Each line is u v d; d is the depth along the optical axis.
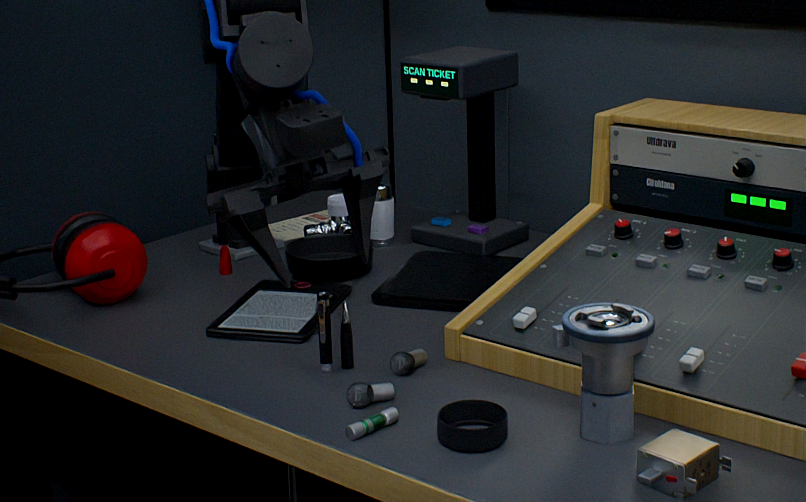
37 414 1.499
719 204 1.324
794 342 1.111
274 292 1.433
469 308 1.260
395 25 1.766
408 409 1.133
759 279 1.202
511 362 1.194
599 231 1.359
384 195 1.596
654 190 1.372
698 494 0.967
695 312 1.183
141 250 1.431
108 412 1.756
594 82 1.572
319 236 1.567
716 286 1.217
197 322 1.367
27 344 1.353
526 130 1.657
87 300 1.448
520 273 1.303
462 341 1.230
